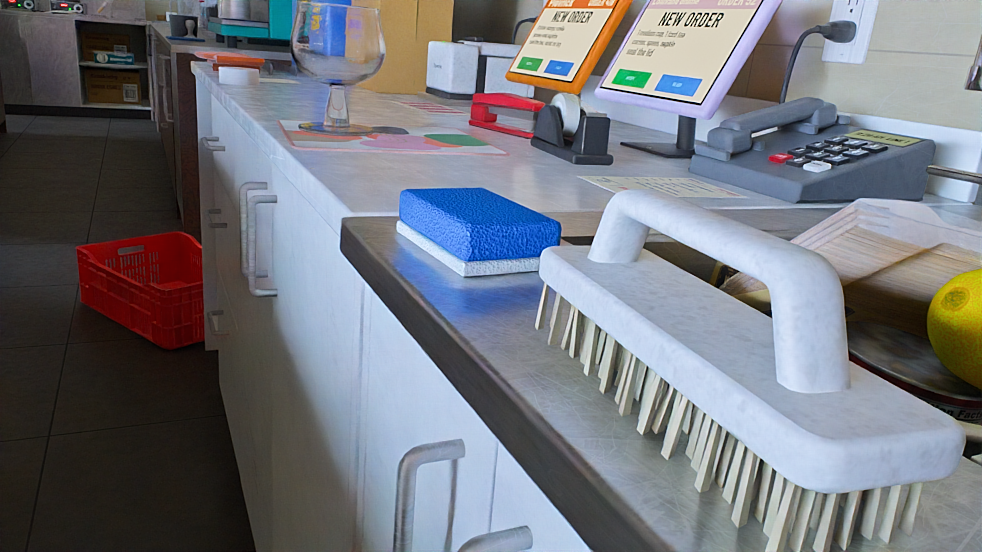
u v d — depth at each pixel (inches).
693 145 43.81
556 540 13.01
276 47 149.00
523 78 54.87
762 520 9.41
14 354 91.42
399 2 64.82
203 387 87.23
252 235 38.52
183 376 89.45
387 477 22.47
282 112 46.54
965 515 9.98
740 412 9.04
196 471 71.22
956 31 35.57
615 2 48.79
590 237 23.00
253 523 55.98
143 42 305.48
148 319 97.49
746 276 21.74
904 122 37.28
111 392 84.39
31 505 64.62
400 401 20.89
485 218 18.37
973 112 35.03
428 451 16.32
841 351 9.42
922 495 10.35
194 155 128.39
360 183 27.60
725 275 23.92
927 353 18.71
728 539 9.04
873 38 39.52
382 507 23.15
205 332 95.99
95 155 214.02
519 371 13.10
